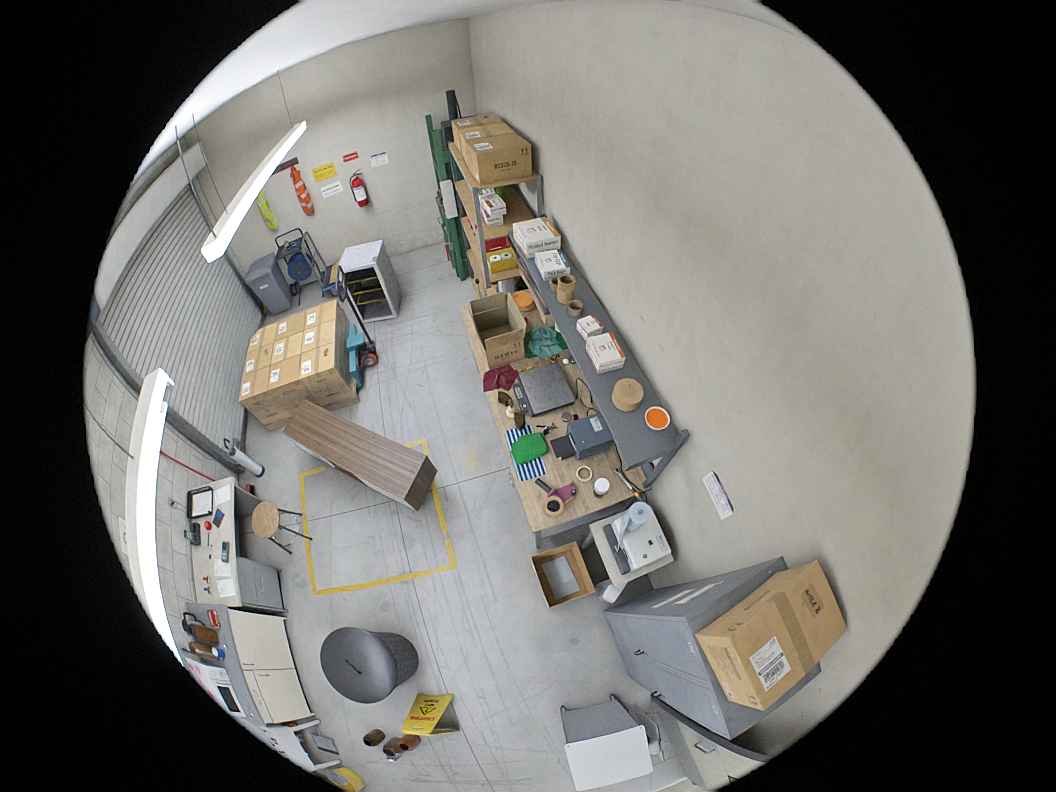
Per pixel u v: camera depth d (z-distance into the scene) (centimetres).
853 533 69.4
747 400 112.8
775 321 90.5
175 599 138.6
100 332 103.8
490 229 273.7
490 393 253.6
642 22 79.4
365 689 156.9
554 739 184.7
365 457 266.1
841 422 72.9
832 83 35.1
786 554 101.4
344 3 34.7
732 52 57.7
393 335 408.1
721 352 120.8
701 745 109.6
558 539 281.2
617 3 81.8
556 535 283.1
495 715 198.7
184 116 57.1
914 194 30.7
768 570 101.2
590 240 201.3
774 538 108.1
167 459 198.9
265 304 421.3
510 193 308.1
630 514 177.9
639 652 163.5
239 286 379.3
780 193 71.5
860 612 60.6
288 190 352.4
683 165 104.1
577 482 216.7
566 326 202.0
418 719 165.2
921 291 39.5
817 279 70.5
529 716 198.1
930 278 35.5
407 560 271.9
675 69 82.2
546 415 242.9
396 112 332.0
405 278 465.0
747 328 103.7
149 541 49.2
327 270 454.9
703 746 106.6
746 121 69.7
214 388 295.3
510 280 317.1
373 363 381.2
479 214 246.6
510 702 205.6
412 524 289.6
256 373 309.8
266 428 336.1
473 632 239.4
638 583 256.9
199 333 279.9
